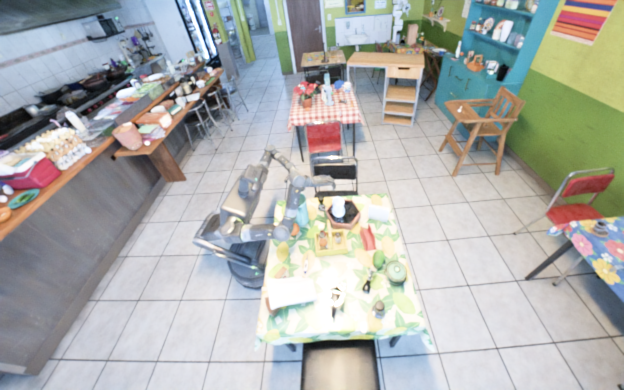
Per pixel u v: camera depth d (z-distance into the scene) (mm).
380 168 2854
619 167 1666
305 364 1125
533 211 2162
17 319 1407
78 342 1621
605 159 1758
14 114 2874
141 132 2370
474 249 1940
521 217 2127
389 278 1150
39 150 1680
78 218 1855
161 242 2273
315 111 2619
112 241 2143
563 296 1584
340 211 1415
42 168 1653
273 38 9507
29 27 3149
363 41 4949
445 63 3444
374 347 1159
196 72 3904
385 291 1111
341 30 5139
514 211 2187
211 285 1903
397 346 1477
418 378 1341
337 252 1270
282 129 3767
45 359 1523
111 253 2117
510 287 1675
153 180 2755
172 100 3003
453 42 3866
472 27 3085
